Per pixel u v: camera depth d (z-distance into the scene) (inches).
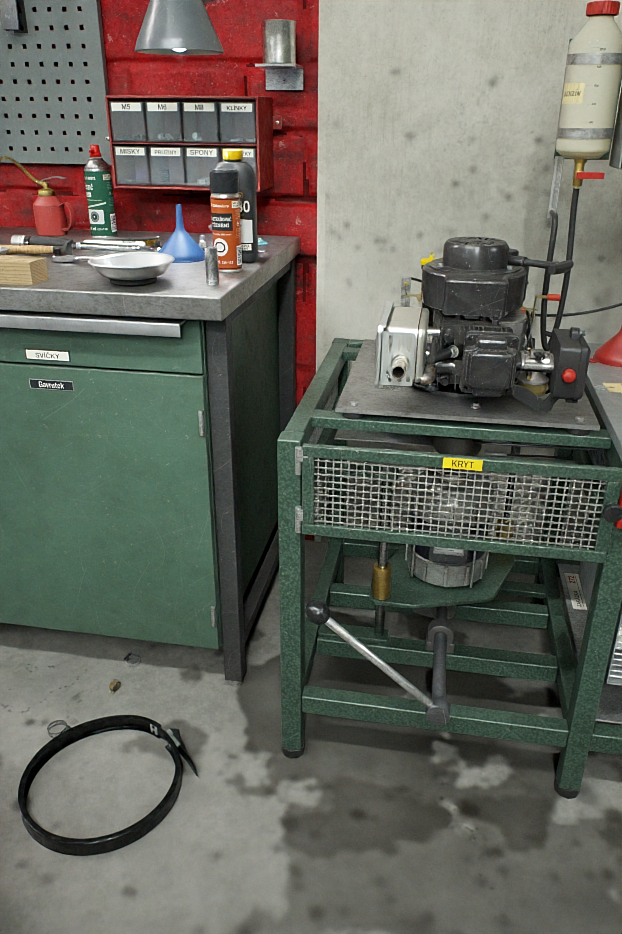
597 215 69.27
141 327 51.58
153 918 47.71
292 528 50.66
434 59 66.30
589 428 48.59
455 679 67.94
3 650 71.22
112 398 55.74
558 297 52.36
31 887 49.55
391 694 66.13
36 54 71.14
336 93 68.81
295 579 52.37
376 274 75.06
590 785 57.39
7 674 68.20
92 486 59.37
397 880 50.13
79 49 70.28
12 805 55.32
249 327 65.54
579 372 46.78
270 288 72.17
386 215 72.53
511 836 53.24
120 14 69.45
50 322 52.63
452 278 50.11
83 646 71.83
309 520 49.43
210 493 58.07
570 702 54.33
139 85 71.69
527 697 65.91
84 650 71.30
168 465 57.33
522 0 63.34
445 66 66.38
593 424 48.67
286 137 71.78
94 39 69.69
